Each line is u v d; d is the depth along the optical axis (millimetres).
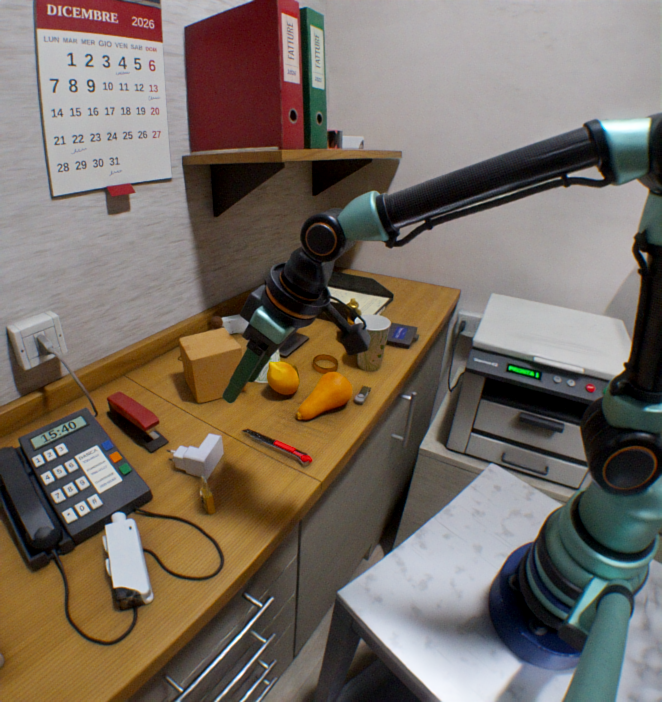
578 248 1009
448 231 1273
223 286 1128
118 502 494
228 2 897
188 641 357
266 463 600
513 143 1043
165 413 731
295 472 579
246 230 1159
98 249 786
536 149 239
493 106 1042
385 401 740
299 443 641
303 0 1139
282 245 1325
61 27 592
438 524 525
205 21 761
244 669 465
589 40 788
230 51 748
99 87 691
